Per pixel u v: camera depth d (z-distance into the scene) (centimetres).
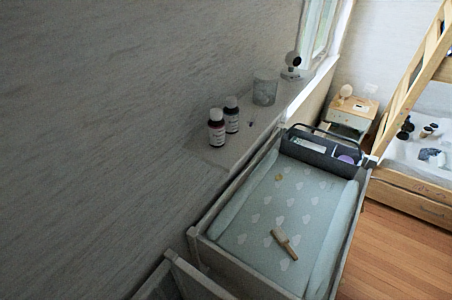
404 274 167.4
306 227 95.8
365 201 214.2
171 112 59.8
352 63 243.7
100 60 39.7
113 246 60.5
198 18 55.1
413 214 194.6
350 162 117.3
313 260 85.9
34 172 37.6
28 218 39.6
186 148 68.3
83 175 45.3
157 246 79.5
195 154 66.9
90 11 35.6
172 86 56.6
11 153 34.0
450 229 184.2
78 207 47.1
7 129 32.5
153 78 50.8
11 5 28.3
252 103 86.1
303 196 107.4
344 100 251.2
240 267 81.1
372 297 157.0
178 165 71.6
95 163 46.6
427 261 173.9
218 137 65.2
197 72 62.4
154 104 53.9
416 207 189.5
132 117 50.0
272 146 137.6
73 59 36.1
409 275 166.9
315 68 206.0
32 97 33.6
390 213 204.4
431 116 223.3
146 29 44.8
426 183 174.6
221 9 60.8
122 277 69.2
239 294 117.4
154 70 50.2
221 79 73.5
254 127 75.3
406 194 187.9
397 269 170.0
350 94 260.6
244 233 94.3
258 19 78.4
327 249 85.8
